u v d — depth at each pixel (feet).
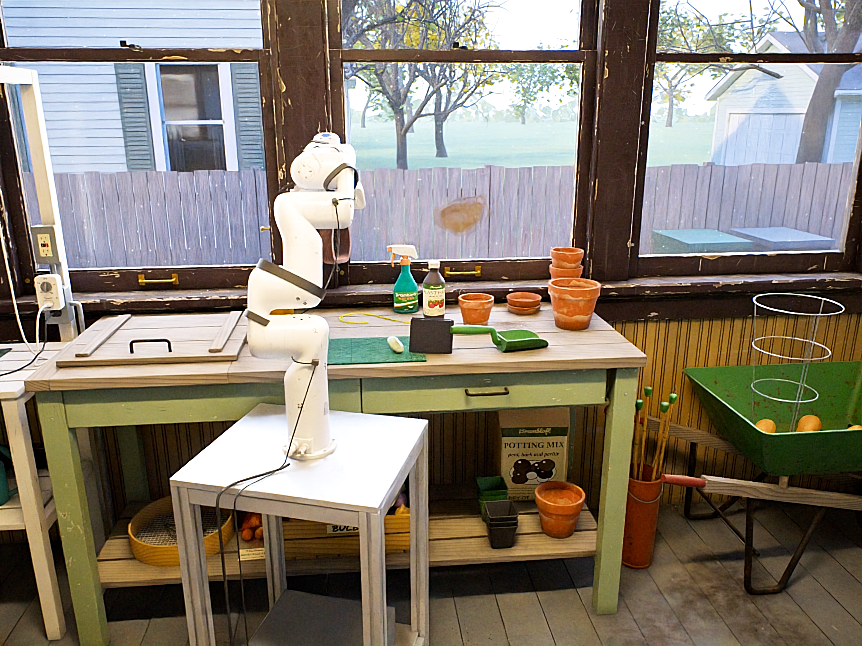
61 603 6.782
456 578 7.623
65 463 6.014
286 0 6.892
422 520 5.799
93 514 7.872
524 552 6.990
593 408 8.539
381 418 5.698
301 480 4.742
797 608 7.140
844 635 6.770
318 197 5.108
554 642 6.721
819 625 6.903
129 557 6.946
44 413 5.867
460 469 8.601
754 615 7.043
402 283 7.440
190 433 8.109
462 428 8.447
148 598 7.330
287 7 6.911
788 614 7.055
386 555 6.952
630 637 6.756
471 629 6.870
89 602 6.430
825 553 8.025
